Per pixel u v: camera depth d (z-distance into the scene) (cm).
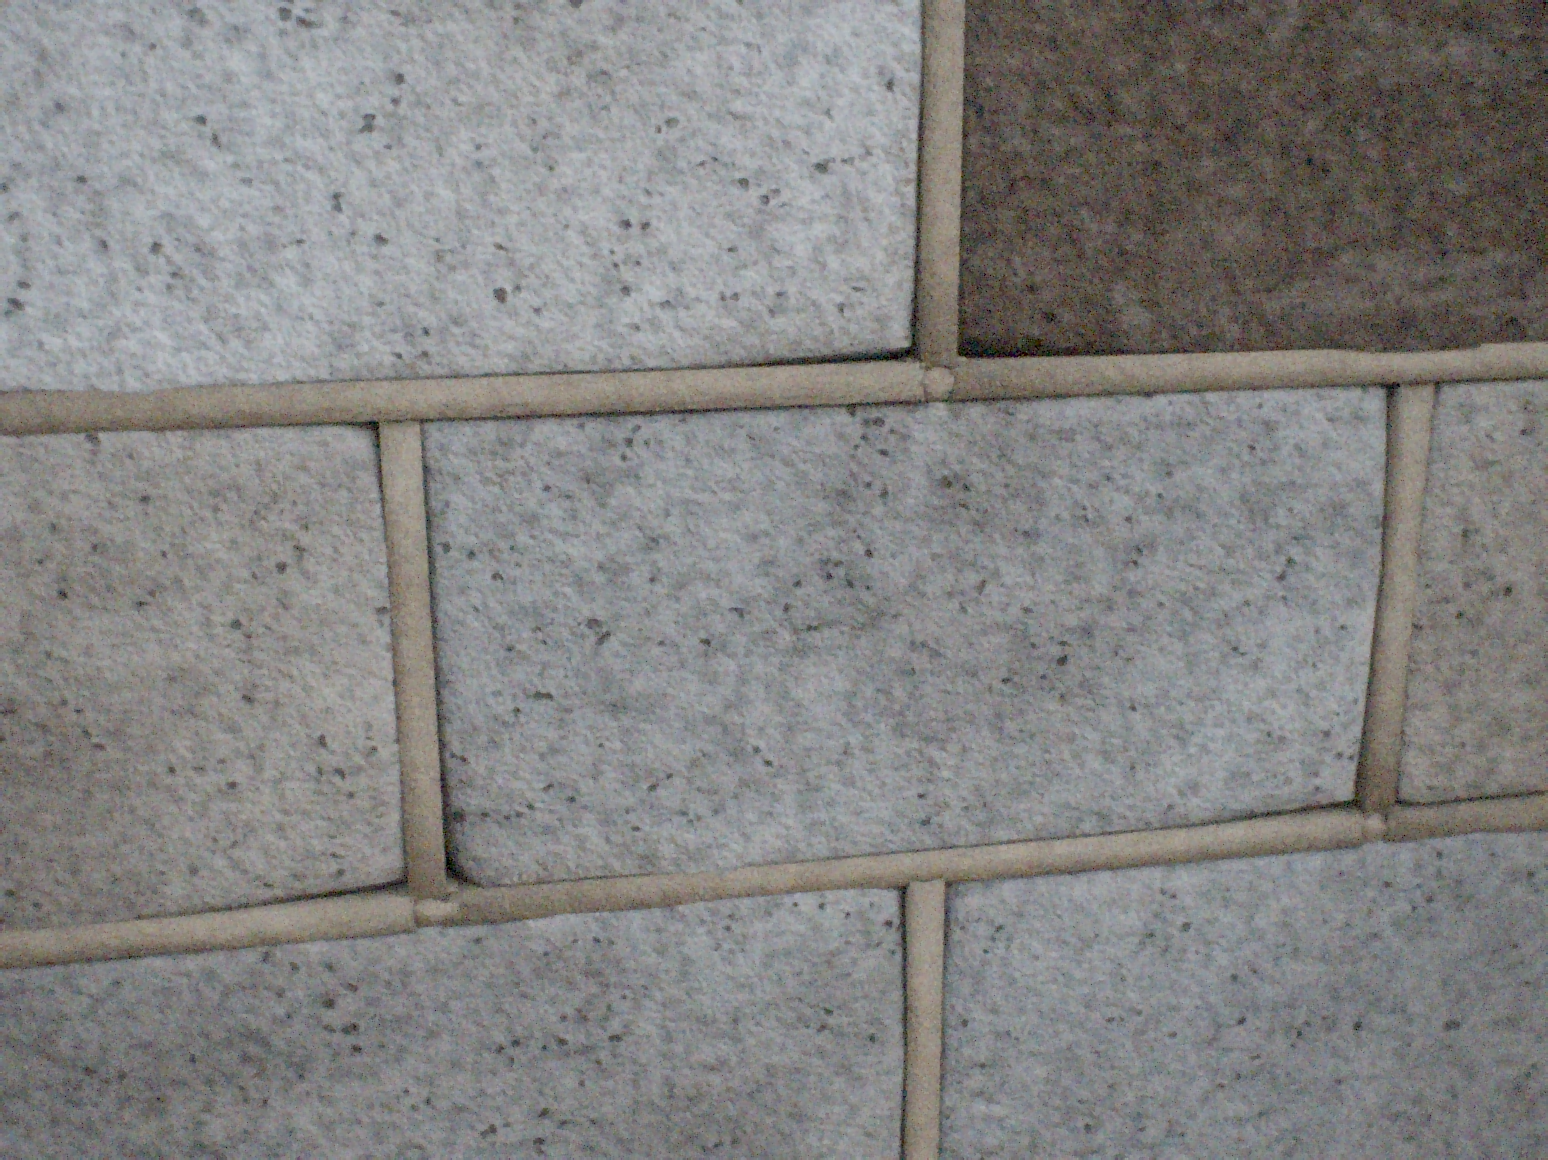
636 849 78.0
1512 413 80.7
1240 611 80.7
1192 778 82.4
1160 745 81.6
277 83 66.9
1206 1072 86.7
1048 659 79.4
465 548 73.1
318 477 71.0
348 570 72.2
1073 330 75.6
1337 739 83.4
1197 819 83.2
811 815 79.2
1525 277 79.1
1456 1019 88.8
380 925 76.6
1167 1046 85.8
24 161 65.9
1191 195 75.0
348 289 69.3
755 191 71.4
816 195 71.9
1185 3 72.9
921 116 72.4
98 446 69.1
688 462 73.9
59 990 74.4
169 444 69.6
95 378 68.3
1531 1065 90.4
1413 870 86.0
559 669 75.1
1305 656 81.9
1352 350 78.4
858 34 70.6
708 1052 81.1
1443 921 87.1
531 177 69.5
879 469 75.6
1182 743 81.9
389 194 68.7
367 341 69.9
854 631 77.3
